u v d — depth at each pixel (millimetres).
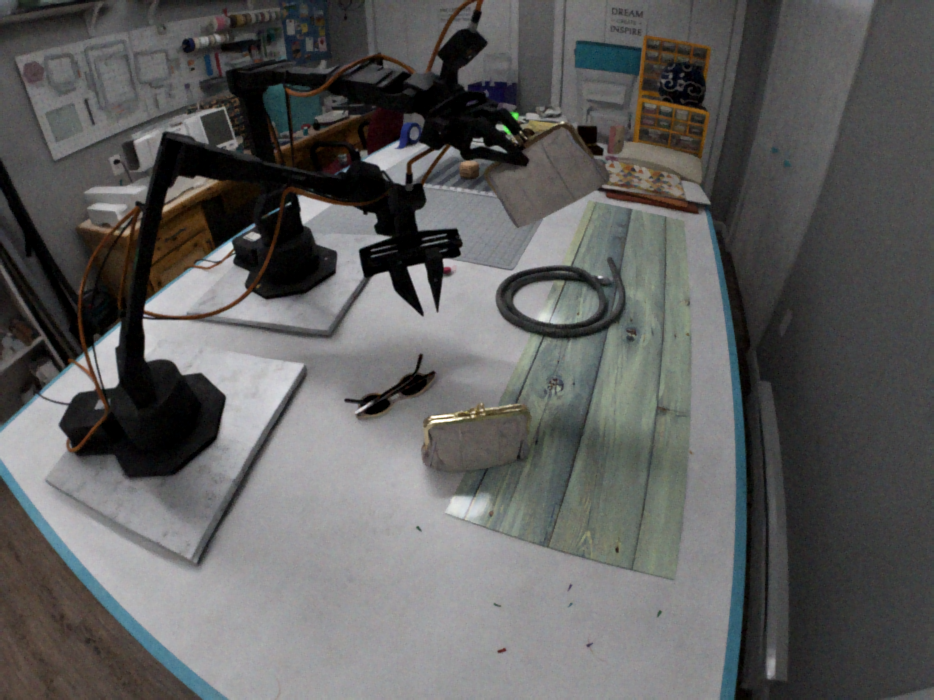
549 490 532
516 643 391
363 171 592
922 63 682
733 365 693
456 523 504
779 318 1659
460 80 3195
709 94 2521
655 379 672
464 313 817
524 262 953
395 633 401
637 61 1568
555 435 598
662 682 341
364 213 658
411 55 3181
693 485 523
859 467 835
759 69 2239
